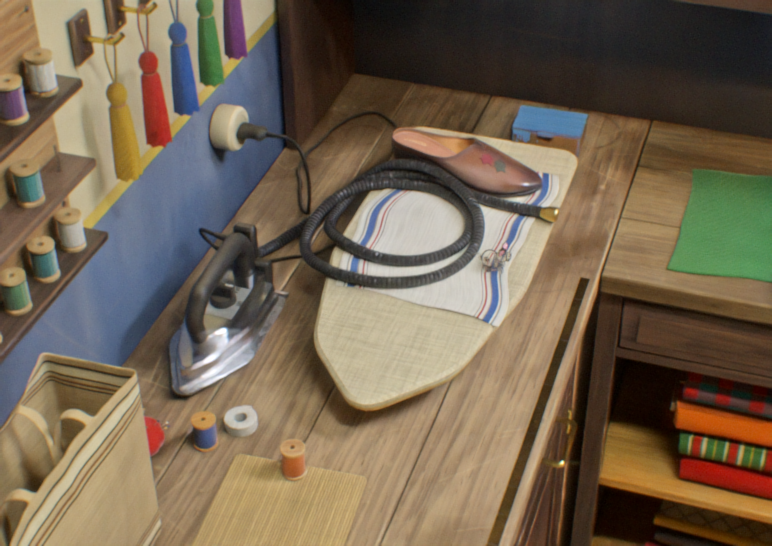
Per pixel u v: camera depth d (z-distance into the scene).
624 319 2.047
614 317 2.051
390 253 1.908
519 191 2.017
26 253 1.496
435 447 1.690
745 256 2.020
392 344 1.745
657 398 2.437
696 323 2.008
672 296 1.968
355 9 2.423
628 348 2.085
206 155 1.976
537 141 2.253
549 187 2.047
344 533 1.570
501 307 1.806
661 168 2.226
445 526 1.582
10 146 1.332
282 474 1.644
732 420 2.147
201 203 1.992
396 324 1.779
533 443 1.695
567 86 2.376
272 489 1.628
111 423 1.386
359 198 2.154
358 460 1.672
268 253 2.012
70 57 1.543
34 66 1.388
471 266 1.883
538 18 2.315
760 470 2.191
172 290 1.950
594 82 2.354
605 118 2.361
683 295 1.961
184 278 1.984
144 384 1.789
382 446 1.692
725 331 1.999
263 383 1.790
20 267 1.490
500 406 1.752
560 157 2.121
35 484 1.494
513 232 1.949
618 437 2.355
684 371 2.179
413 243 1.929
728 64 2.252
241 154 2.109
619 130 2.327
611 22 2.276
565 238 2.062
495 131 2.325
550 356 1.834
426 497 1.620
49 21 1.484
